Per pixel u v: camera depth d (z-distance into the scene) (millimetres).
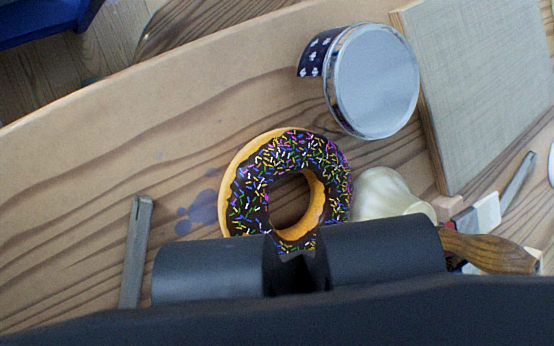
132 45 944
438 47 359
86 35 889
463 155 398
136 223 266
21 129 233
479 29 384
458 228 389
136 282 272
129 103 263
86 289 267
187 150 286
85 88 251
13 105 837
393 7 350
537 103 458
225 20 569
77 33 855
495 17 395
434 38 355
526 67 436
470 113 394
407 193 346
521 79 433
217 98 290
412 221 74
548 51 460
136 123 267
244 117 302
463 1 368
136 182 273
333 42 279
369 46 284
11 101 833
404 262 69
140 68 263
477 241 272
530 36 434
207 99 287
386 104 299
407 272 68
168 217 288
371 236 72
